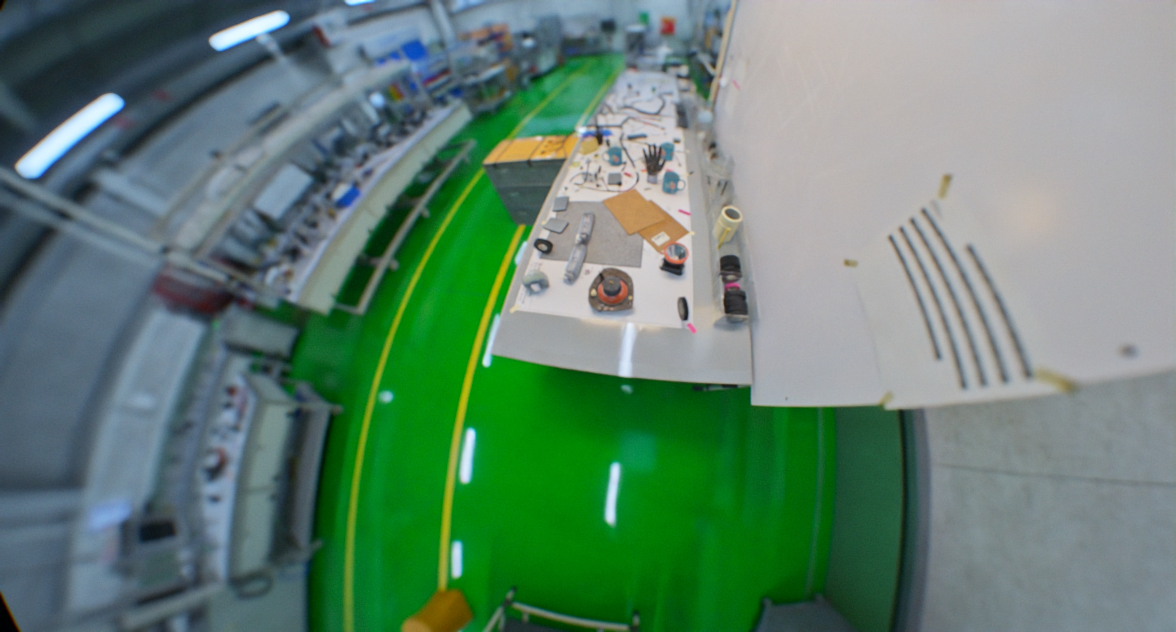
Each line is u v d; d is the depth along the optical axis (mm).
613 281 799
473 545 1009
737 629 720
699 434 1440
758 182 814
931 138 156
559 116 3528
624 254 961
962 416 510
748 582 908
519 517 1154
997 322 97
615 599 896
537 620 773
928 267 196
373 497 1027
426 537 971
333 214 1302
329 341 1631
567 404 1533
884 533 630
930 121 149
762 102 700
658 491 1274
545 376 1616
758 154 794
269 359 1242
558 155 1484
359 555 736
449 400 1495
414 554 879
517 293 888
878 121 244
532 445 1396
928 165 173
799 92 463
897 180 236
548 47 4991
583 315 848
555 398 1549
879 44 177
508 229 2239
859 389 311
